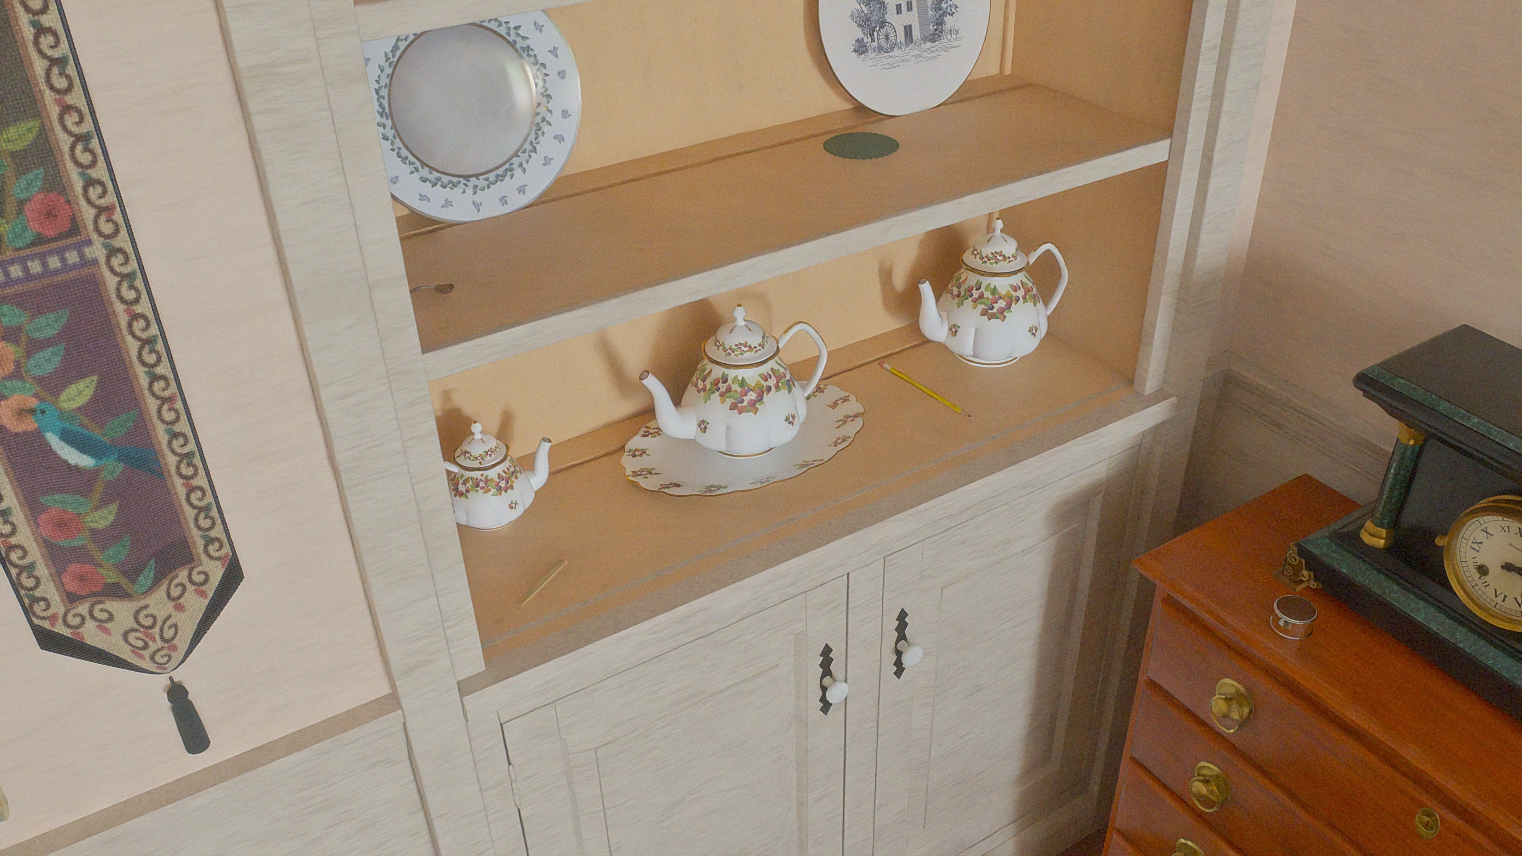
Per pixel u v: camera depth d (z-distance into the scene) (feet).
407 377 3.336
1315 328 5.086
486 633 4.112
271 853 3.882
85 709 3.304
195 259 2.927
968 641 5.412
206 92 2.771
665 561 4.410
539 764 4.303
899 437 5.045
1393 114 4.493
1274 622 4.393
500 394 4.814
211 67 2.753
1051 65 5.210
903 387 5.374
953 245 5.784
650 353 5.117
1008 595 5.417
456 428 4.776
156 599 3.223
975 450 4.953
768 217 4.160
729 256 3.909
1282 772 4.504
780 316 5.408
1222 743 4.769
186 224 2.879
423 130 4.083
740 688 4.713
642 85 4.534
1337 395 5.094
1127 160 4.637
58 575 3.054
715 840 5.078
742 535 4.527
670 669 4.445
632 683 4.371
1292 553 4.545
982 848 6.361
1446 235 4.462
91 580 3.105
